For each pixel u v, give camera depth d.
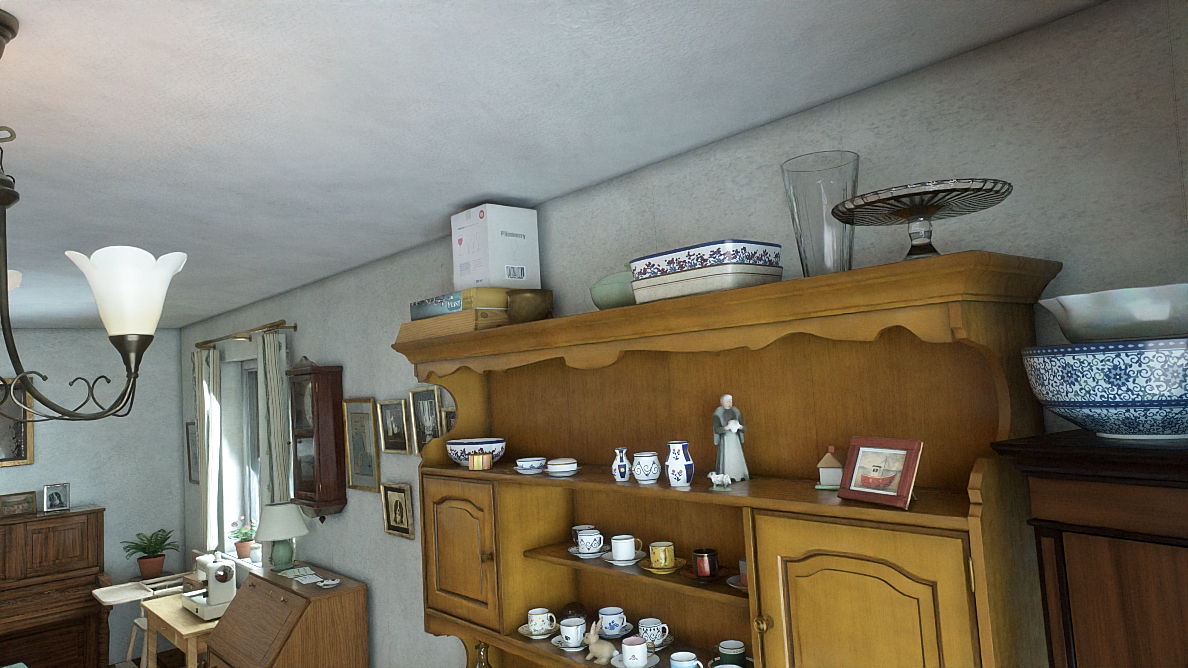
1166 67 1.236
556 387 2.360
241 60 1.312
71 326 5.221
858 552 1.315
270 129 1.649
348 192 2.187
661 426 2.027
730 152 1.878
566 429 2.325
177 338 5.730
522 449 2.495
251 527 4.990
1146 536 0.947
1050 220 1.355
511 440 2.541
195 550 5.047
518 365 2.057
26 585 4.745
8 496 4.941
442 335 2.270
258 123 1.610
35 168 1.838
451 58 1.344
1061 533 1.033
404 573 3.148
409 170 2.003
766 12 1.244
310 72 1.372
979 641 1.176
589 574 2.248
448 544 2.331
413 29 1.231
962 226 1.466
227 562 4.089
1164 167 1.237
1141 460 0.931
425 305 2.398
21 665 4.315
